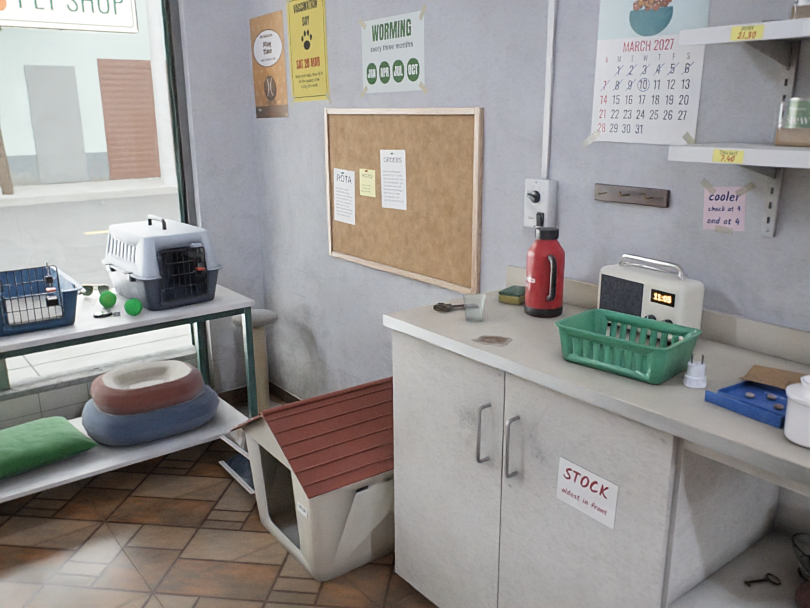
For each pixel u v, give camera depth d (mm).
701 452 1302
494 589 1811
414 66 2436
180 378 2941
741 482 1515
